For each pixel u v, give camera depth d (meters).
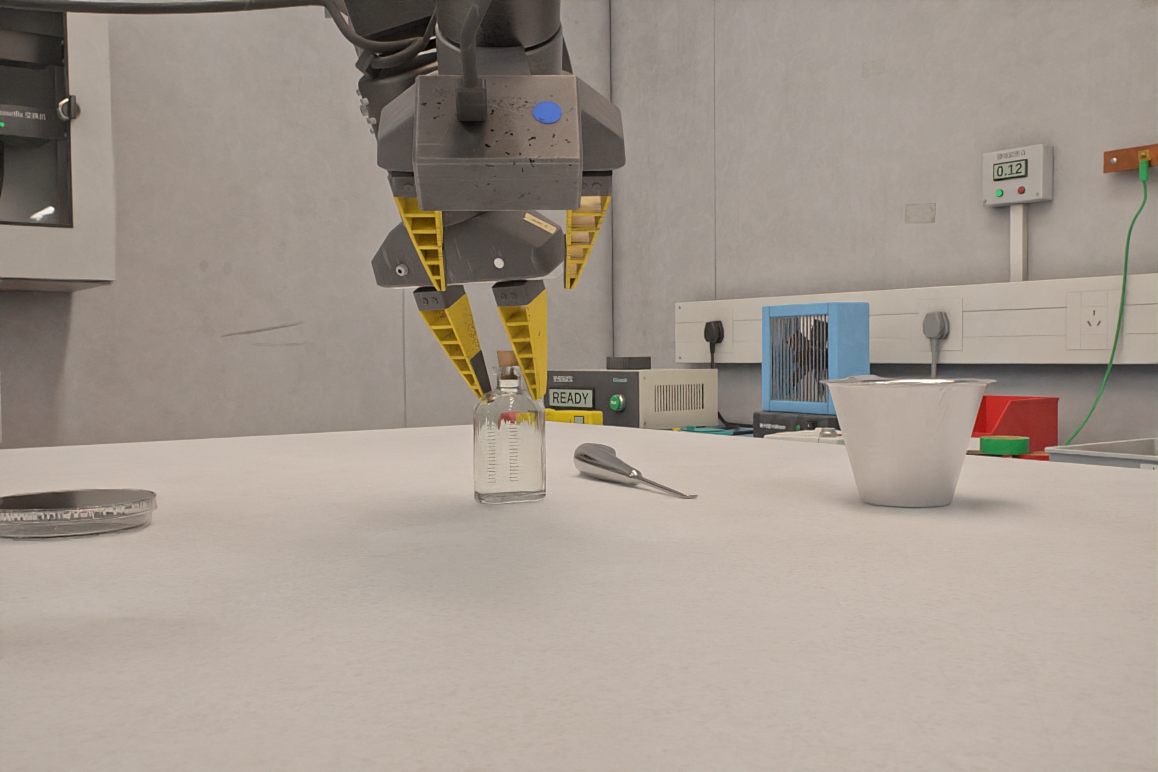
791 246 2.084
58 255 1.583
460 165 0.437
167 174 1.932
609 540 0.548
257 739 0.270
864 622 0.379
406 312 2.209
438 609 0.405
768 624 0.378
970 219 1.781
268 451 1.073
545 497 0.712
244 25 2.005
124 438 1.901
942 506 0.654
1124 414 1.593
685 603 0.410
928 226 1.844
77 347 1.853
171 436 1.947
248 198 2.017
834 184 1.998
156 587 0.449
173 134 1.936
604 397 2.000
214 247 1.983
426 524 0.605
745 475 0.825
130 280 1.900
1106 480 0.773
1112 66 1.591
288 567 0.488
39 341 1.819
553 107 0.449
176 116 1.939
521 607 0.406
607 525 0.595
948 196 1.812
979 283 1.771
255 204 2.025
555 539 0.553
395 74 0.588
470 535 0.567
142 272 1.911
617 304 2.502
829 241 2.011
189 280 1.958
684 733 0.271
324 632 0.373
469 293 2.293
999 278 1.743
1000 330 1.683
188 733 0.275
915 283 1.867
